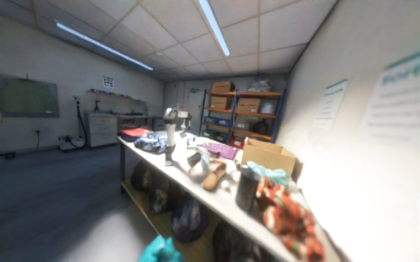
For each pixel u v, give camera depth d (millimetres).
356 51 480
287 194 517
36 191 1148
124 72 2798
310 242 296
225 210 447
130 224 966
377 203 286
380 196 283
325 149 535
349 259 321
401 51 311
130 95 3035
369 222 294
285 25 1000
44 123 1900
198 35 1292
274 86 2046
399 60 311
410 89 271
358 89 425
